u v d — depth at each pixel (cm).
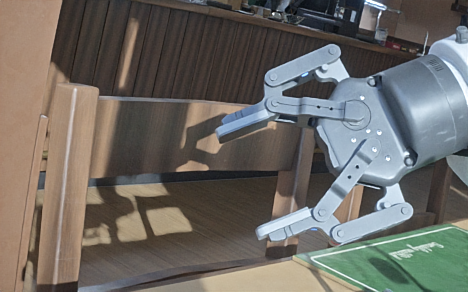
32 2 97.3
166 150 73.1
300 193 89.7
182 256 268.6
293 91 418.9
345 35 474.3
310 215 47.9
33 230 255.7
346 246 73.3
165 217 310.0
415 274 69.0
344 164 48.8
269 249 91.2
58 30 281.7
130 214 302.3
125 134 67.4
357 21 766.9
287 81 50.4
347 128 49.5
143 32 317.3
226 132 49.3
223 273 59.9
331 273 64.1
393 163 48.9
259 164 84.8
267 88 50.6
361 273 65.9
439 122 47.5
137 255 258.4
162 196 340.1
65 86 61.4
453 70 48.9
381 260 71.2
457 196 510.6
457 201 492.4
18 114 101.4
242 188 390.8
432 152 48.5
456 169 56.5
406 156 49.4
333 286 62.3
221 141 50.6
